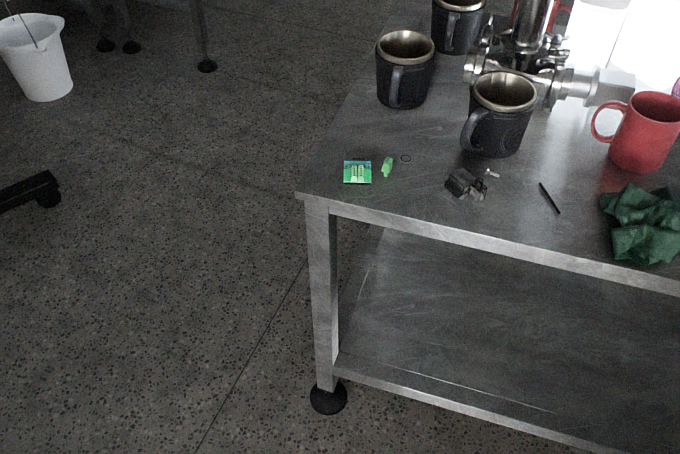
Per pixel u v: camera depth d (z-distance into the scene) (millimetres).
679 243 750
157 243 1737
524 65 945
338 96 2238
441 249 1468
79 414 1380
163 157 1996
